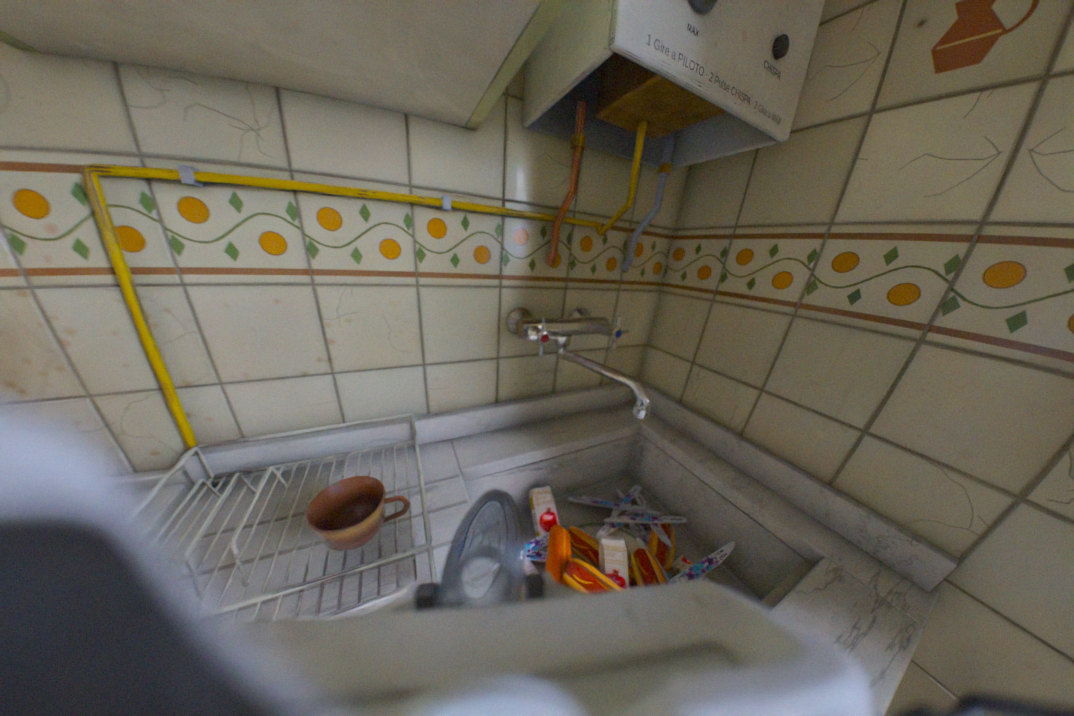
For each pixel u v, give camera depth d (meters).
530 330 0.478
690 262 0.612
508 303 0.536
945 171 0.289
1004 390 0.268
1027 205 0.240
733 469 0.538
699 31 0.265
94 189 0.260
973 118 0.262
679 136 0.520
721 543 0.515
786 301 0.459
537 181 0.470
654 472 0.656
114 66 0.245
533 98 0.380
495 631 0.085
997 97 0.243
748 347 0.522
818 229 0.409
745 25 0.282
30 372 0.297
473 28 0.211
